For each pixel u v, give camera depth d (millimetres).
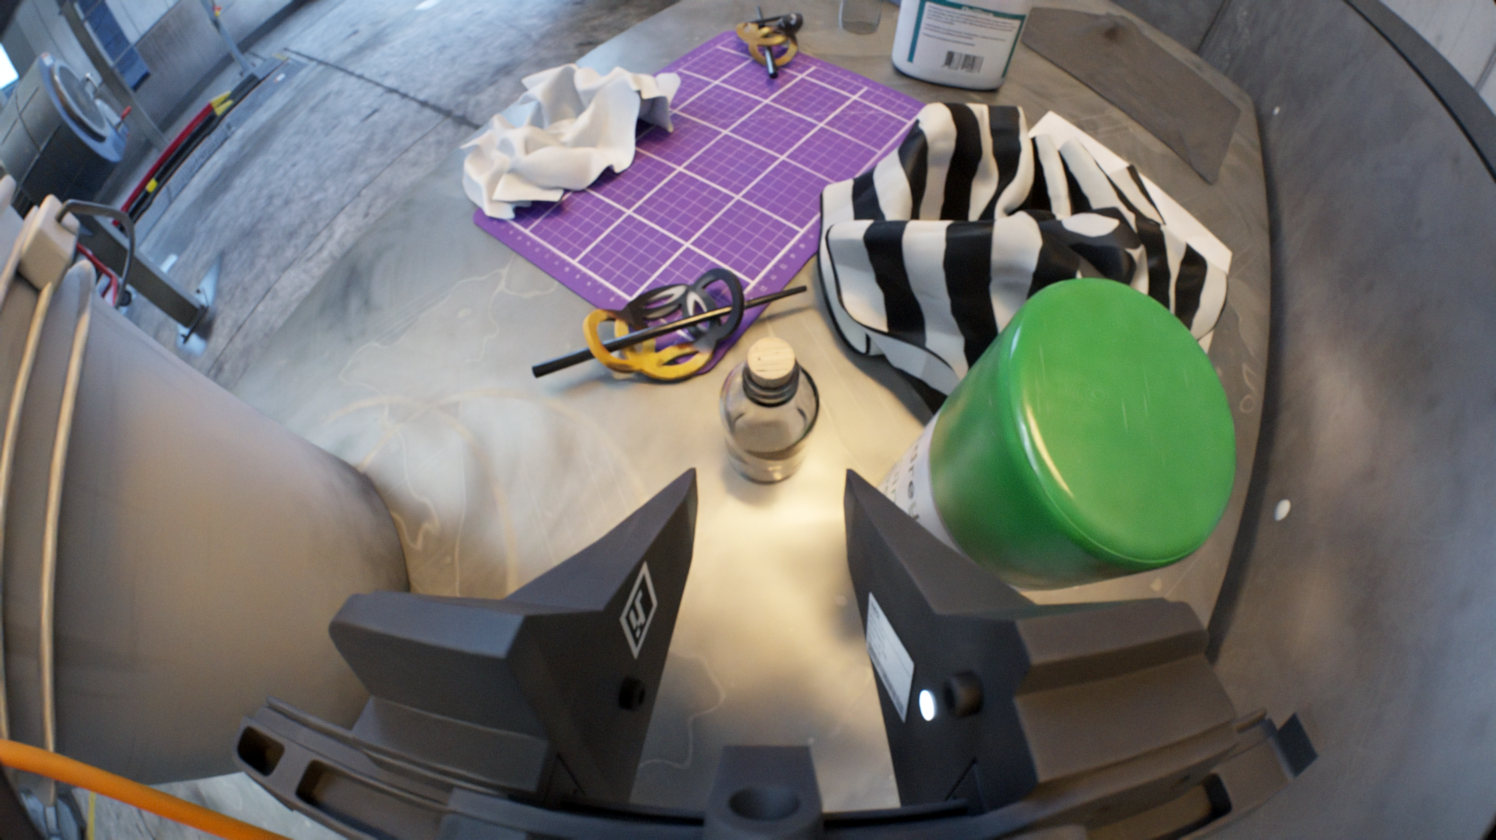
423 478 265
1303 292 263
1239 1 588
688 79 380
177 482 103
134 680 65
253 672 121
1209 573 230
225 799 174
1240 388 273
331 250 1520
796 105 363
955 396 120
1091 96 391
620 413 277
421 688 52
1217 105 415
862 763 209
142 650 72
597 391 282
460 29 2109
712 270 282
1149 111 388
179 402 116
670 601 103
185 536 101
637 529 95
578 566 82
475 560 249
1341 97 209
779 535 252
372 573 211
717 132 352
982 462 98
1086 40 423
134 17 1344
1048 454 82
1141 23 492
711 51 397
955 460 111
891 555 87
